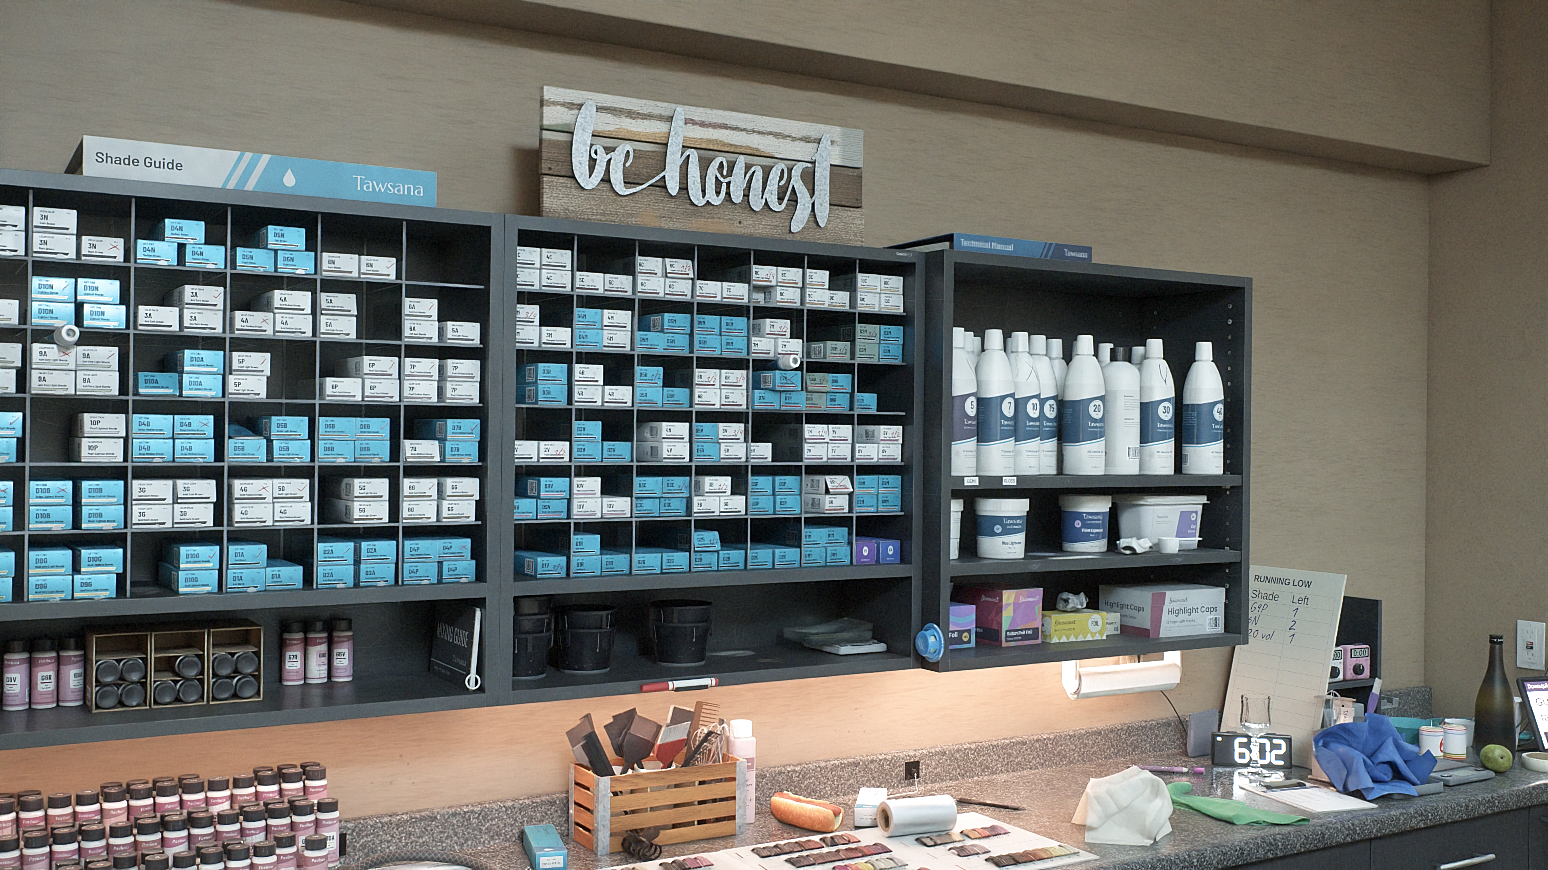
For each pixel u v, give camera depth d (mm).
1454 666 3742
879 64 2743
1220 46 3180
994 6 2859
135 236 2217
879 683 2934
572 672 2437
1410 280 3782
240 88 2303
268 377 2317
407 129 2439
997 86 2905
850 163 2611
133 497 2018
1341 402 3646
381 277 2194
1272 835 2617
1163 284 2994
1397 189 3753
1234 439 3049
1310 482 3588
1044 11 2924
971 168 3047
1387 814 2777
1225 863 2545
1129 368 2892
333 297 2159
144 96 2231
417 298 2233
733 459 2515
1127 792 2560
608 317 2398
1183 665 3369
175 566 2085
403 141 2436
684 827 2532
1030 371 2780
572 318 2369
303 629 2321
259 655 2186
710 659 2615
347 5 2388
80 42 2186
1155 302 3242
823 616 2853
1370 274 3700
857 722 2907
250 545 2099
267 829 2170
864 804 2662
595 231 2342
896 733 2955
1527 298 3587
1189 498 3032
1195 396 3006
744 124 2500
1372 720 3004
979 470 2719
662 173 2409
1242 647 3378
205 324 2071
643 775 2490
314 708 2120
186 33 2262
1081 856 2462
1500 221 3649
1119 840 2567
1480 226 3695
